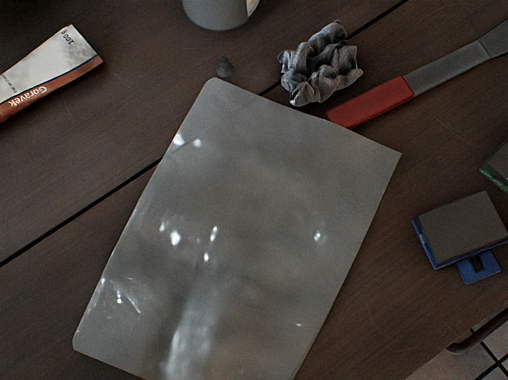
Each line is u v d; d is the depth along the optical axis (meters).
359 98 0.602
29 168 0.597
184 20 0.643
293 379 0.534
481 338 0.635
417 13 0.640
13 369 0.542
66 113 0.614
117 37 0.638
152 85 0.621
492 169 0.573
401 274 0.560
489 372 1.209
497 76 0.616
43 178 0.594
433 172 0.588
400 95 0.602
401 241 0.569
